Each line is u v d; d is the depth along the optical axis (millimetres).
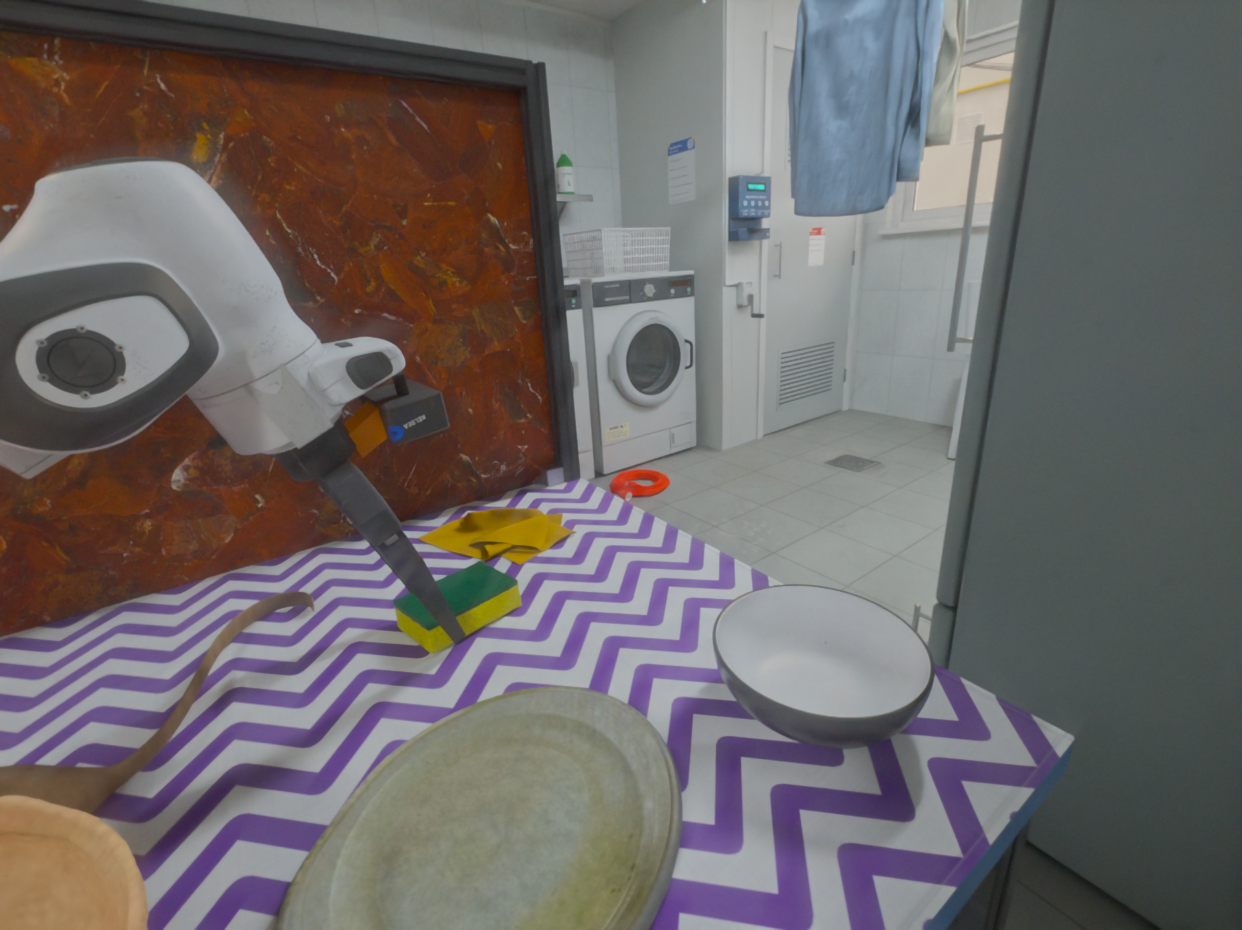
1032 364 823
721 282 2906
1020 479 871
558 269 794
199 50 546
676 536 692
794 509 2407
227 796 376
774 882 304
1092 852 914
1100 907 916
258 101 588
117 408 284
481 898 303
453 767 385
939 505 2359
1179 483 723
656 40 2879
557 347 822
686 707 426
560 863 319
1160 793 819
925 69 1443
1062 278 771
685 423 3215
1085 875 931
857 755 377
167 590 641
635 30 2980
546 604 569
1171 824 817
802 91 1723
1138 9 655
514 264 786
